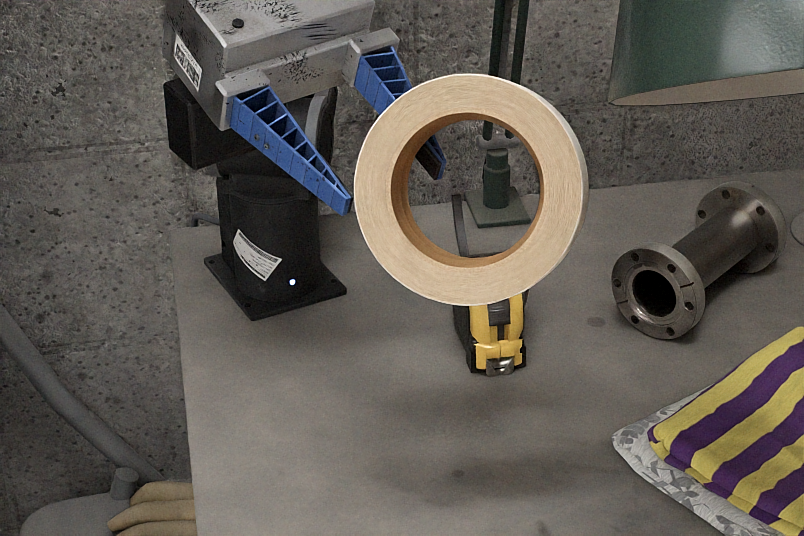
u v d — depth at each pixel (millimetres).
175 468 1546
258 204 1096
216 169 1092
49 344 1447
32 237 1386
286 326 1117
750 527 902
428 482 965
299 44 818
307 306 1139
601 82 1406
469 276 762
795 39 551
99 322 1444
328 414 1026
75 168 1358
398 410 1029
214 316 1129
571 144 748
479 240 1218
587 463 979
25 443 1499
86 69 1313
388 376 1062
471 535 923
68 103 1326
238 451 994
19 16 1280
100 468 1530
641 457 967
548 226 753
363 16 832
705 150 1462
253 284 1134
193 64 825
